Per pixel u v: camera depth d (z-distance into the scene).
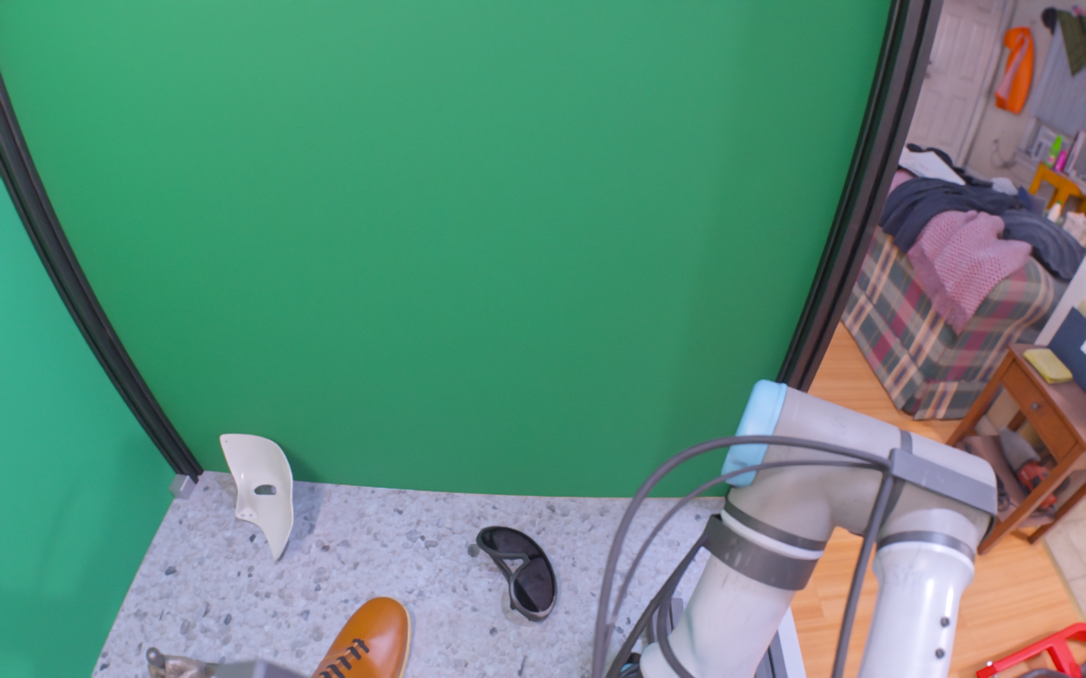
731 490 0.325
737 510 0.307
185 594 0.570
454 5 0.329
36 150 0.376
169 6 0.309
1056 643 0.999
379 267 0.482
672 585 0.287
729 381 0.572
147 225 0.444
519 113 0.385
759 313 0.508
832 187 0.414
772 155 0.399
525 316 0.518
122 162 0.396
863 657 0.229
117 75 0.340
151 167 0.402
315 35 0.339
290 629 0.555
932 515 0.248
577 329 0.528
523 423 0.624
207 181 0.416
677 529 0.688
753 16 0.327
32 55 0.312
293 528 0.668
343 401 0.608
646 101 0.376
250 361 0.567
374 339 0.541
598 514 0.708
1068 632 1.015
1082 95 2.816
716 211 0.437
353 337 0.540
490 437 0.643
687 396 0.589
